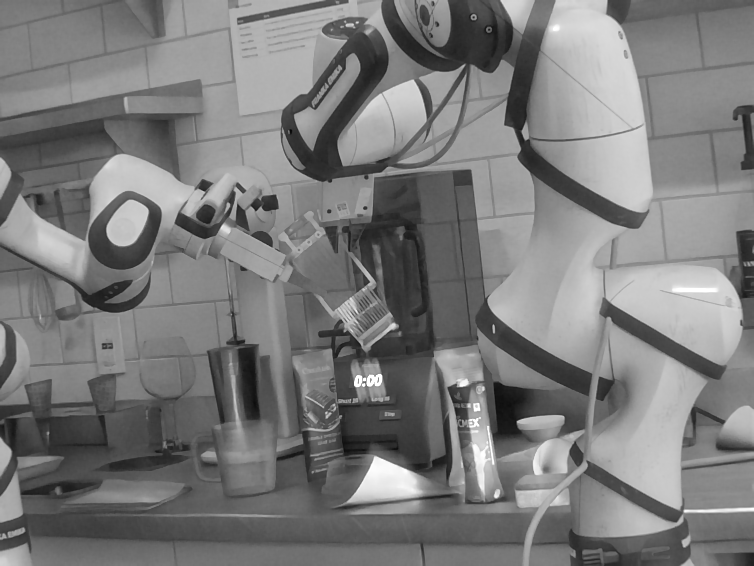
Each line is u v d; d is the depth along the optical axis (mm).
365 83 1638
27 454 3077
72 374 3166
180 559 2264
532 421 2586
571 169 1383
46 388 3041
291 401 2779
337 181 1961
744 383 2447
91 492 2515
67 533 2349
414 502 2124
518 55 1379
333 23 1833
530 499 1987
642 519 1427
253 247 2094
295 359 2389
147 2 2940
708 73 2444
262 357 2741
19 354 1964
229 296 2704
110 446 2910
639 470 1424
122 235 2035
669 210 2502
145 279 2113
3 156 3205
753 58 2404
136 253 2037
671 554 1425
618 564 1415
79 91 3086
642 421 1418
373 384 2448
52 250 2135
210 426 2979
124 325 3084
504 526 1976
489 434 2052
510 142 2631
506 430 2667
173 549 2271
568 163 1382
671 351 1407
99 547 2341
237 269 2779
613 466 1427
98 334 3110
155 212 2062
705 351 1413
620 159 1379
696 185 2474
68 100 3102
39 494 2627
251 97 2876
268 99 2858
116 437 2929
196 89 2933
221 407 2680
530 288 1433
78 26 3072
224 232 2099
